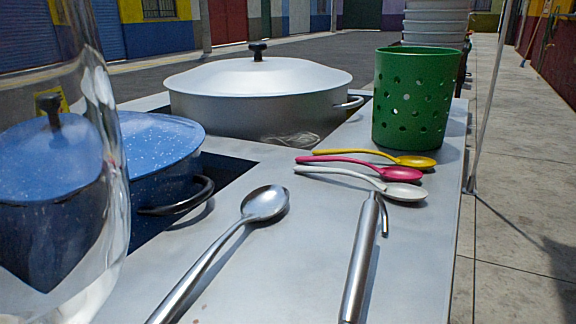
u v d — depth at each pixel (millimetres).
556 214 1980
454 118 589
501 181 2377
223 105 523
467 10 497
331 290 231
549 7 6408
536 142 3062
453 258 257
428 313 211
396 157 437
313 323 206
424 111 428
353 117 603
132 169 292
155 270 251
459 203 330
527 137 3185
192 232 295
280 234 290
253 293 229
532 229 1850
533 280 1500
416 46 491
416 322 205
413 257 260
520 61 7907
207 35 10239
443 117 441
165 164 306
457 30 506
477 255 1665
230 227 273
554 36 5644
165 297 214
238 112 522
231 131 537
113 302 223
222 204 337
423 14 504
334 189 361
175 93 573
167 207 296
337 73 630
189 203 302
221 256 265
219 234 291
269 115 525
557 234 1803
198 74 590
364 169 405
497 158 2745
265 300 224
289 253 267
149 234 316
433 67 405
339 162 425
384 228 284
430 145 450
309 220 309
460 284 1491
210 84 545
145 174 289
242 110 520
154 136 339
